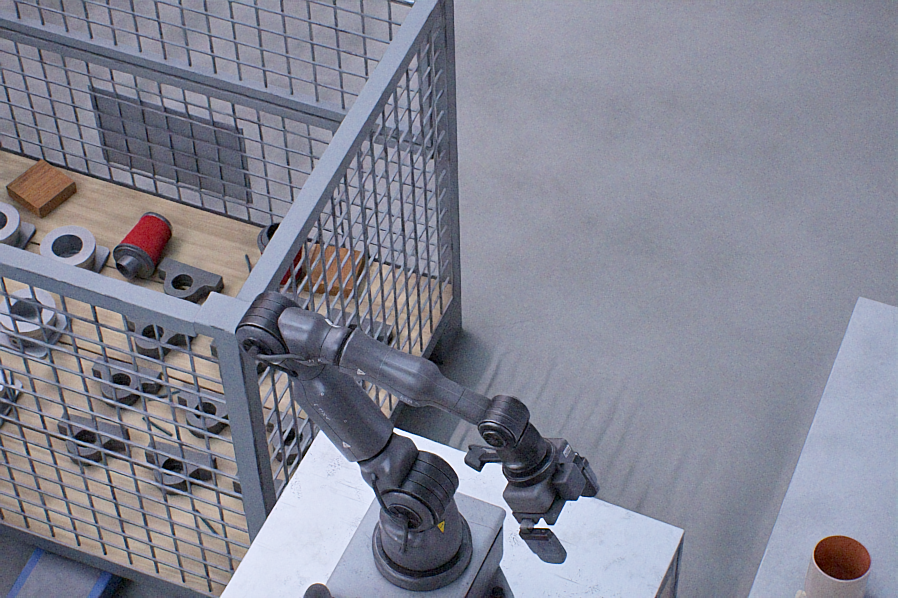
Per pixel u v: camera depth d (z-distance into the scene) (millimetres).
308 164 4569
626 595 2888
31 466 3621
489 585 2850
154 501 3533
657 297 4311
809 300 4298
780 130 4605
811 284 4325
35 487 3875
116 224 4285
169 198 4325
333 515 2982
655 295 4314
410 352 3973
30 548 3954
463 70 4744
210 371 4039
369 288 3603
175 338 4061
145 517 3603
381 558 2699
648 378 4179
